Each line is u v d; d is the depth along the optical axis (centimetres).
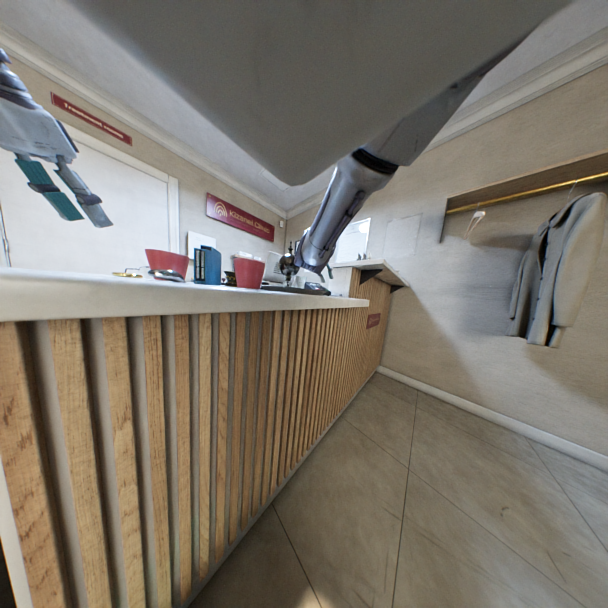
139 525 24.5
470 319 114.0
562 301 63.5
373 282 99.6
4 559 28.6
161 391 23.8
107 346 19.0
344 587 40.9
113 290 12.6
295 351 49.6
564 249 63.6
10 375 14.7
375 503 58.3
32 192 106.8
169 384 25.6
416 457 77.2
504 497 64.0
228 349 31.0
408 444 83.8
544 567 47.2
